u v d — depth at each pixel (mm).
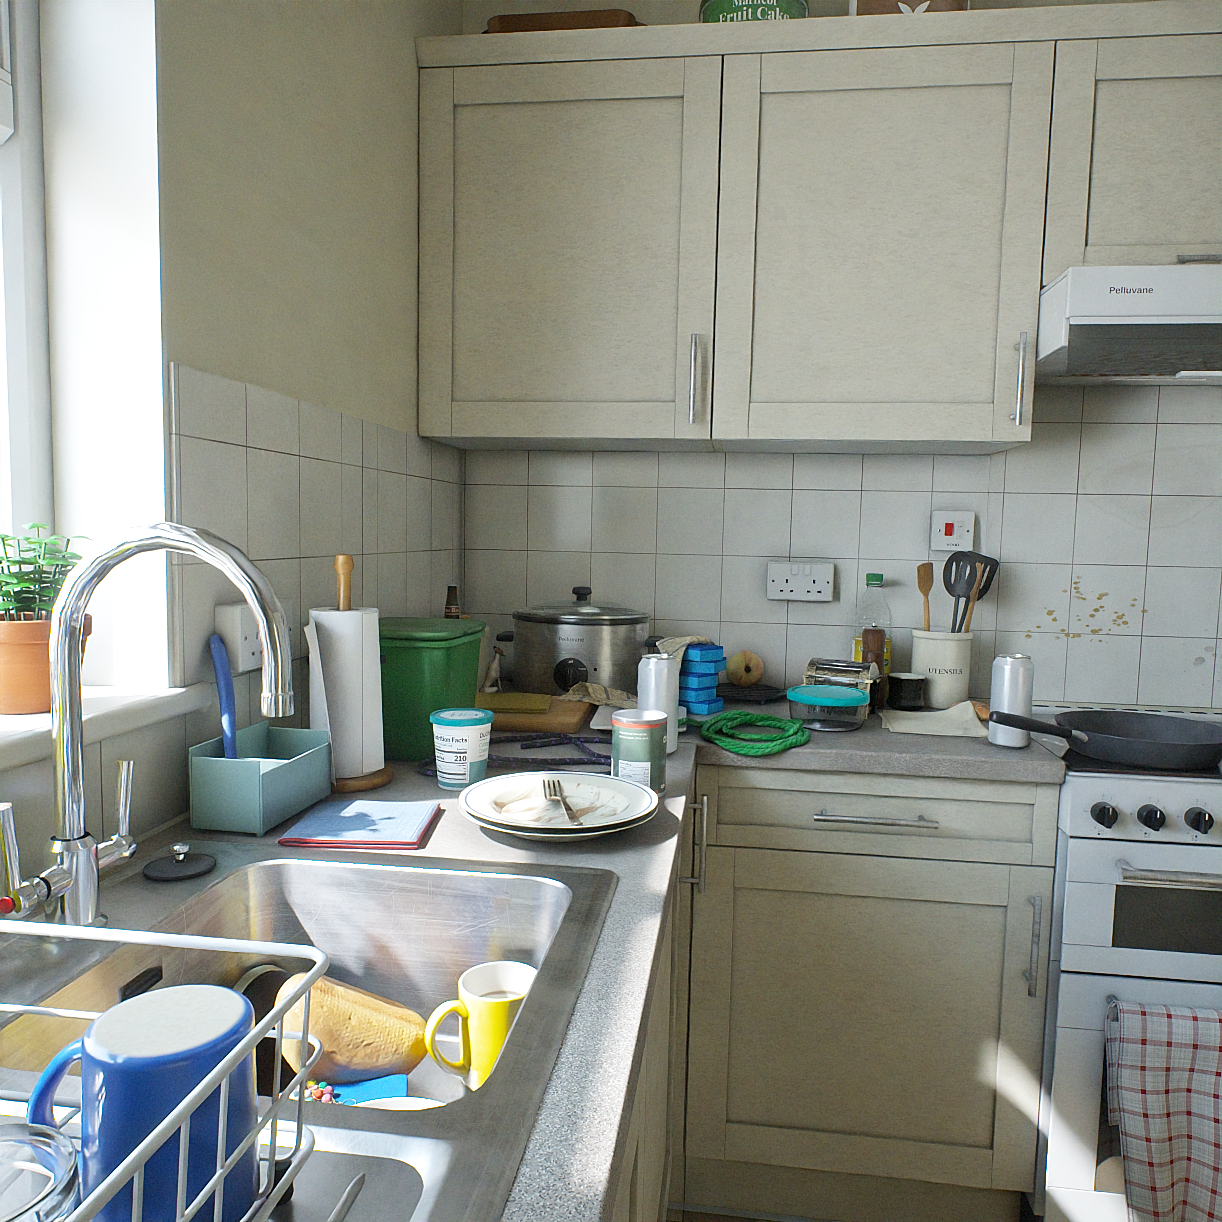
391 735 1433
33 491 1079
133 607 1108
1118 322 1586
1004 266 1751
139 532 767
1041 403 2038
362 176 1618
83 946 785
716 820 1634
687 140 1807
